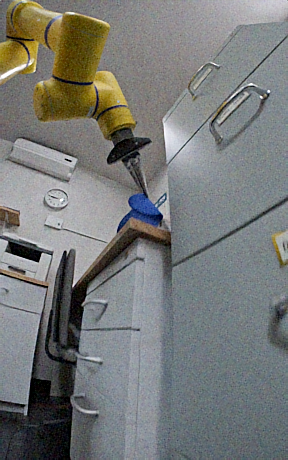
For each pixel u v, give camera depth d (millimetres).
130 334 279
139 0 756
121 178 2401
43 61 1113
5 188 1565
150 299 324
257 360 140
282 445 79
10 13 294
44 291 985
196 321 232
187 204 344
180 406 190
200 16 826
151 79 1330
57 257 1589
